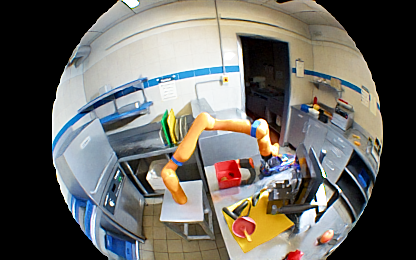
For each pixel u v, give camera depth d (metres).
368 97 0.579
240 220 0.536
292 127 2.098
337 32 0.583
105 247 0.433
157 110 1.541
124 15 0.615
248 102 4.017
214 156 1.274
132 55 1.099
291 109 2.022
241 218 0.531
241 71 1.540
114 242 0.645
